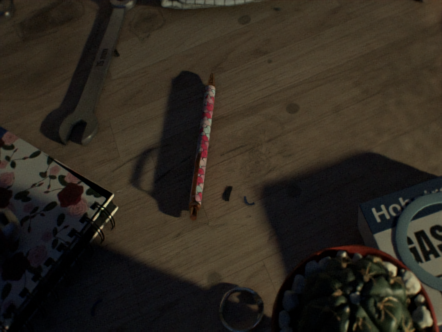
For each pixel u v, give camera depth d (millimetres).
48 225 472
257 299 420
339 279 310
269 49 584
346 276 307
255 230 460
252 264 442
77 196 486
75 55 621
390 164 480
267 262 442
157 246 464
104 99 574
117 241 472
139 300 438
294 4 620
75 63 613
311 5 615
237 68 574
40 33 653
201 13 634
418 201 426
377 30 578
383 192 464
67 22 658
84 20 656
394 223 419
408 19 581
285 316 321
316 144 503
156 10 648
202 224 470
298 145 505
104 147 536
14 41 651
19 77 612
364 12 597
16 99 592
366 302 297
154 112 554
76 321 435
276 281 431
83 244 468
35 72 614
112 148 534
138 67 595
